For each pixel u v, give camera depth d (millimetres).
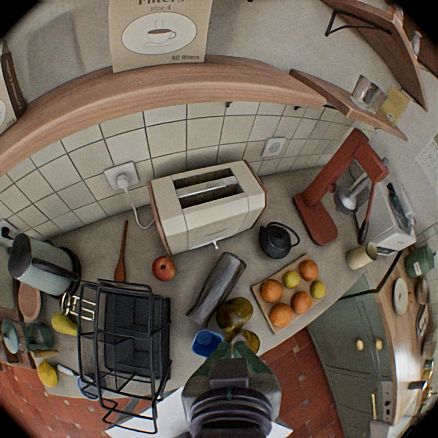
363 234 464
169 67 163
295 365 1071
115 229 526
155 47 143
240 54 266
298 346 1159
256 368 150
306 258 553
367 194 623
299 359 1099
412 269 541
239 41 234
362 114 247
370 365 520
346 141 401
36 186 283
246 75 171
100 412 608
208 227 428
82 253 467
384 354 448
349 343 727
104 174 391
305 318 469
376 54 228
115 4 57
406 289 512
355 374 622
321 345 1002
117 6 62
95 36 122
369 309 600
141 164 427
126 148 361
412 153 536
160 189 400
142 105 134
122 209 544
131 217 555
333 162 477
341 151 432
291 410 831
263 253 560
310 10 143
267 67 235
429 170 442
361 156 364
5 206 238
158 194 393
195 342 379
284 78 204
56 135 106
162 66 165
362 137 343
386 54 163
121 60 140
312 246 597
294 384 977
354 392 586
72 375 265
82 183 374
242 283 505
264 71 206
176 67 163
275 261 552
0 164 73
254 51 264
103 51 159
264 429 61
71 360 293
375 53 225
